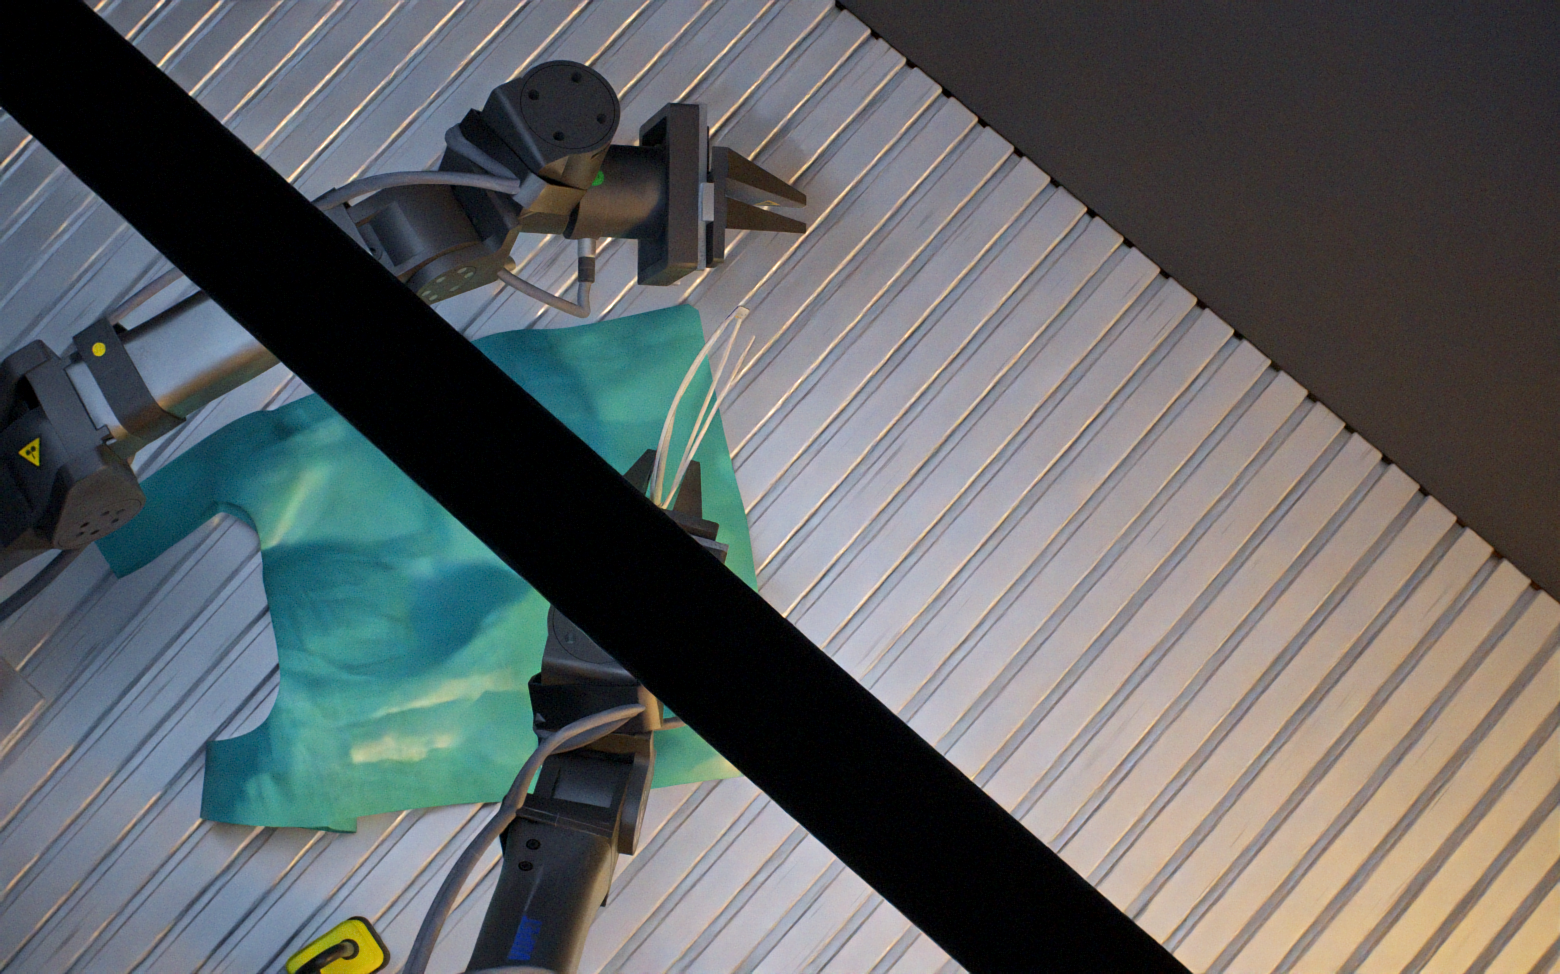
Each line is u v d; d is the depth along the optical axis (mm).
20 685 1604
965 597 1615
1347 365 1542
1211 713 1598
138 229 619
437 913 1227
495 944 1240
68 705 1609
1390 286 1380
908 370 1646
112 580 1637
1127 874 1579
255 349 1328
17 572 1627
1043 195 1680
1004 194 1668
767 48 1691
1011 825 586
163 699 1609
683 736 1581
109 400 1311
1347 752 1592
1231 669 1604
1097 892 584
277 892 1596
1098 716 1611
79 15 630
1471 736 1605
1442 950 1566
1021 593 1616
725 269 1673
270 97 1690
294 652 1539
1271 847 1581
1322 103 1245
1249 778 1602
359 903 1582
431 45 1708
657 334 1645
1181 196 1514
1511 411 1397
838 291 1657
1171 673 1604
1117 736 1596
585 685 1342
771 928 1576
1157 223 1589
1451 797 1585
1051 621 1624
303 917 1581
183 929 1581
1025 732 1610
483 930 1254
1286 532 1621
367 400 608
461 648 1565
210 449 1630
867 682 1617
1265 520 1635
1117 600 1614
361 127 1684
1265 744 1594
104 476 1314
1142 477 1629
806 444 1637
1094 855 1582
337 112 1687
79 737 1605
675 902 1591
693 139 1406
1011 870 584
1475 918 1570
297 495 1625
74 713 1608
